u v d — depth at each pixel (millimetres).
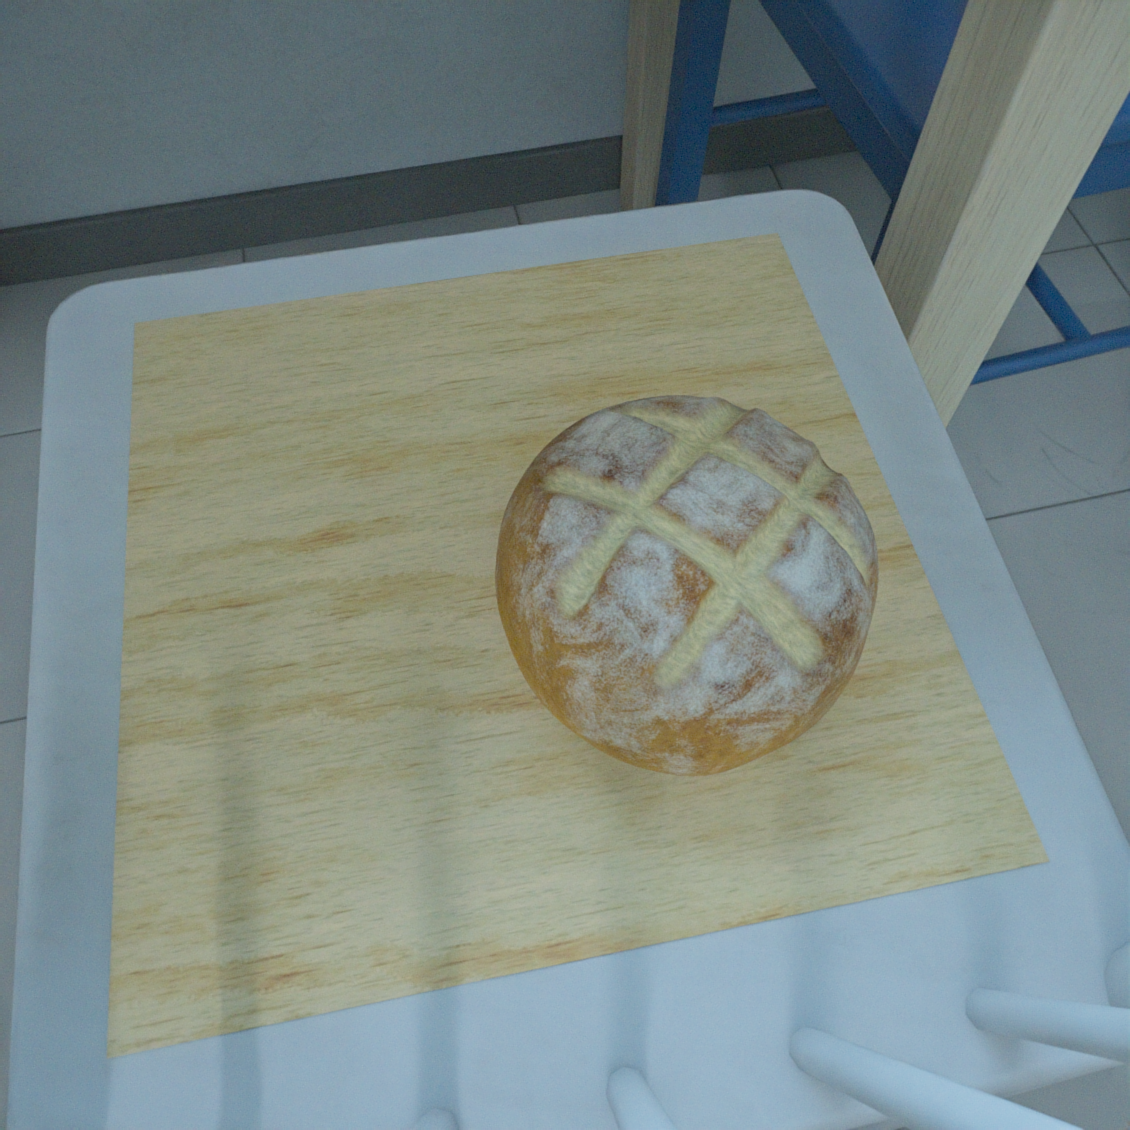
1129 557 942
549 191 1183
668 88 1006
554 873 350
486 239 513
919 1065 319
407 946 337
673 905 344
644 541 322
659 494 333
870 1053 260
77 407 457
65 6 897
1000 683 387
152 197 1084
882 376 466
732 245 509
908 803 362
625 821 359
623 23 1035
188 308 488
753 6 1052
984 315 554
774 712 333
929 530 422
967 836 356
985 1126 186
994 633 398
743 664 321
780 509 336
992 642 396
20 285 1126
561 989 331
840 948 337
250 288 495
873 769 369
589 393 460
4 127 980
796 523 333
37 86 953
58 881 349
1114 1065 323
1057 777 367
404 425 451
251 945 338
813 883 348
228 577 411
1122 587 926
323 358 471
